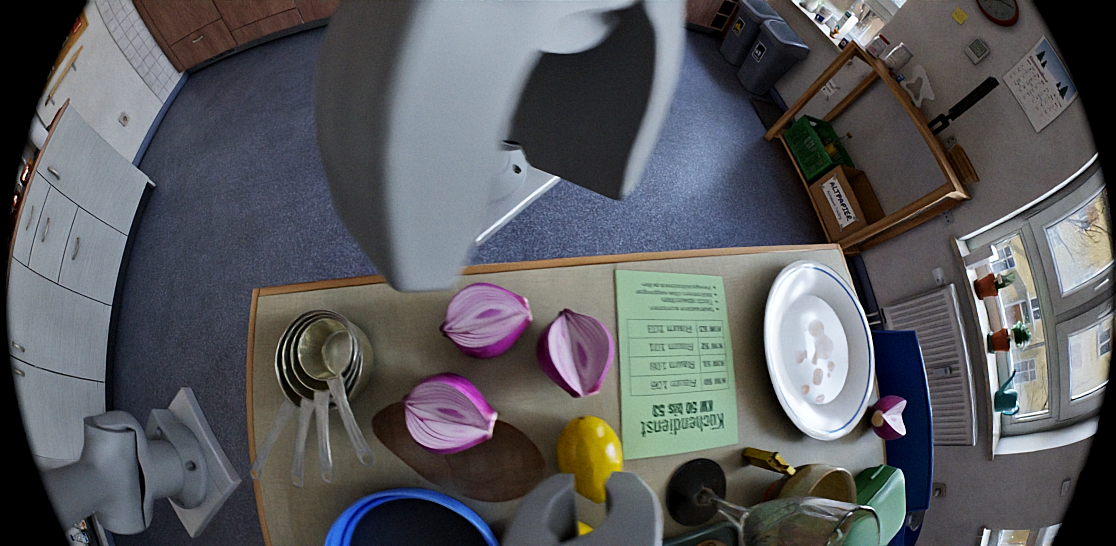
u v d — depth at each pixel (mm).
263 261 957
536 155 146
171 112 1068
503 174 321
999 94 400
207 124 1087
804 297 378
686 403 312
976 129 590
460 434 229
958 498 641
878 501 241
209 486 183
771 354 324
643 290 344
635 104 94
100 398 478
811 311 373
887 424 293
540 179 350
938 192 711
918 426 318
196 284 865
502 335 252
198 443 194
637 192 1301
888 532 228
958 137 699
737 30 1653
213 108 1124
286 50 1328
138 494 98
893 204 1148
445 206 60
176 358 758
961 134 678
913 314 1019
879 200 1229
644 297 341
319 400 221
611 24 73
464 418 237
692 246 1261
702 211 1331
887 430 293
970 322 764
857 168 1328
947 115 660
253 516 669
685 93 1609
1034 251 454
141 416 624
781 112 1755
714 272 369
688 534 263
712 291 358
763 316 362
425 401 236
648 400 307
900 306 1092
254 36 1198
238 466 715
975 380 711
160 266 835
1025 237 501
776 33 1352
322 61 64
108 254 618
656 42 74
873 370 343
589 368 262
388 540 223
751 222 1368
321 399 222
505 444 275
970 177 627
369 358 263
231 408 774
